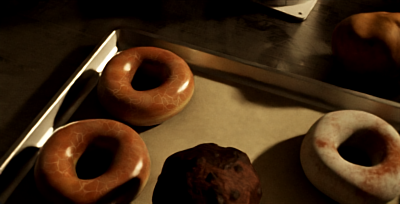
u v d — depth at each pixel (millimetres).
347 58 428
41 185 327
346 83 458
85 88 430
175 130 402
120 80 396
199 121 410
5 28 495
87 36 492
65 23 505
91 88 433
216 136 399
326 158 348
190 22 515
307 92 432
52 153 341
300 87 432
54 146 345
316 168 349
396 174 341
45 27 499
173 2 540
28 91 433
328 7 546
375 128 371
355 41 411
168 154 384
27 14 513
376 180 336
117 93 386
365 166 383
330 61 480
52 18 510
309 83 427
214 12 530
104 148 358
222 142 395
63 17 512
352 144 383
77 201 317
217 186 283
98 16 516
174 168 298
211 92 435
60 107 403
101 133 357
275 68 437
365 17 427
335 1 555
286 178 372
